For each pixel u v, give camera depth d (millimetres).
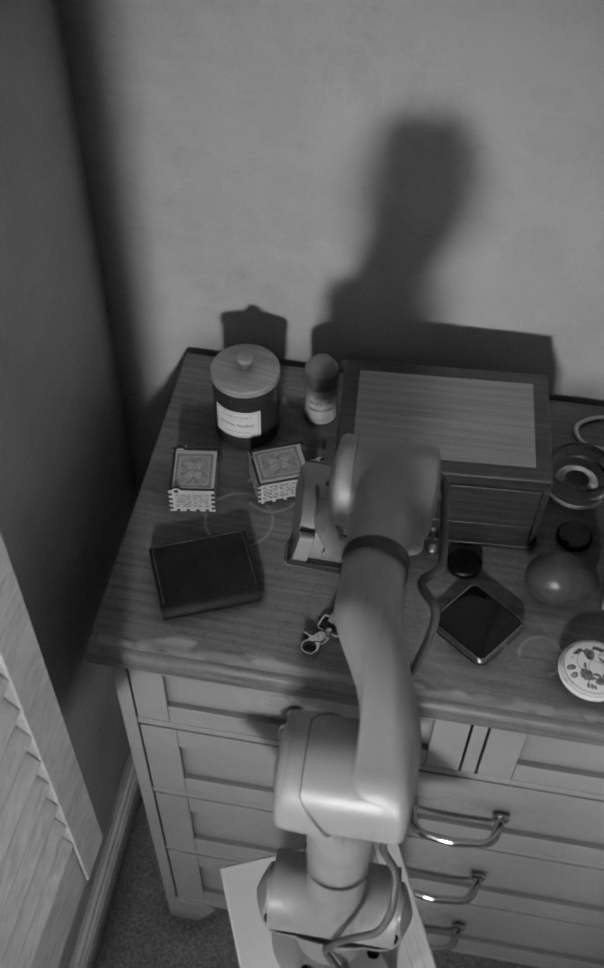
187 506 1289
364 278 1331
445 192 1217
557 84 1096
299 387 1421
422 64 1106
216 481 1297
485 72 1100
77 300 1321
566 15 1042
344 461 747
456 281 1310
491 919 1665
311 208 1266
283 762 600
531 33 1061
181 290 1400
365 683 610
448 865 1531
